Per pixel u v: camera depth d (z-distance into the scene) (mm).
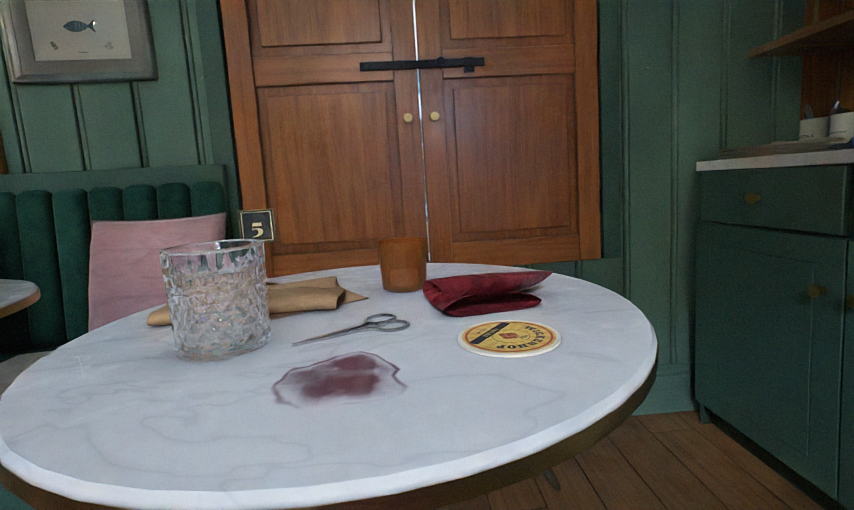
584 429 257
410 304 522
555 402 275
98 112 1373
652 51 1470
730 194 1294
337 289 562
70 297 1317
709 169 1372
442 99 1407
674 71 1484
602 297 503
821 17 1437
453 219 1466
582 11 1406
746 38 1487
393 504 212
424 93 1401
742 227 1258
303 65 1367
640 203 1526
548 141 1449
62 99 1362
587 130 1450
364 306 525
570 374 313
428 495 217
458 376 321
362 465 224
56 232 1313
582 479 1277
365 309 512
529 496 1221
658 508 1153
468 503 1208
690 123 1506
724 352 1356
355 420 268
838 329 1000
